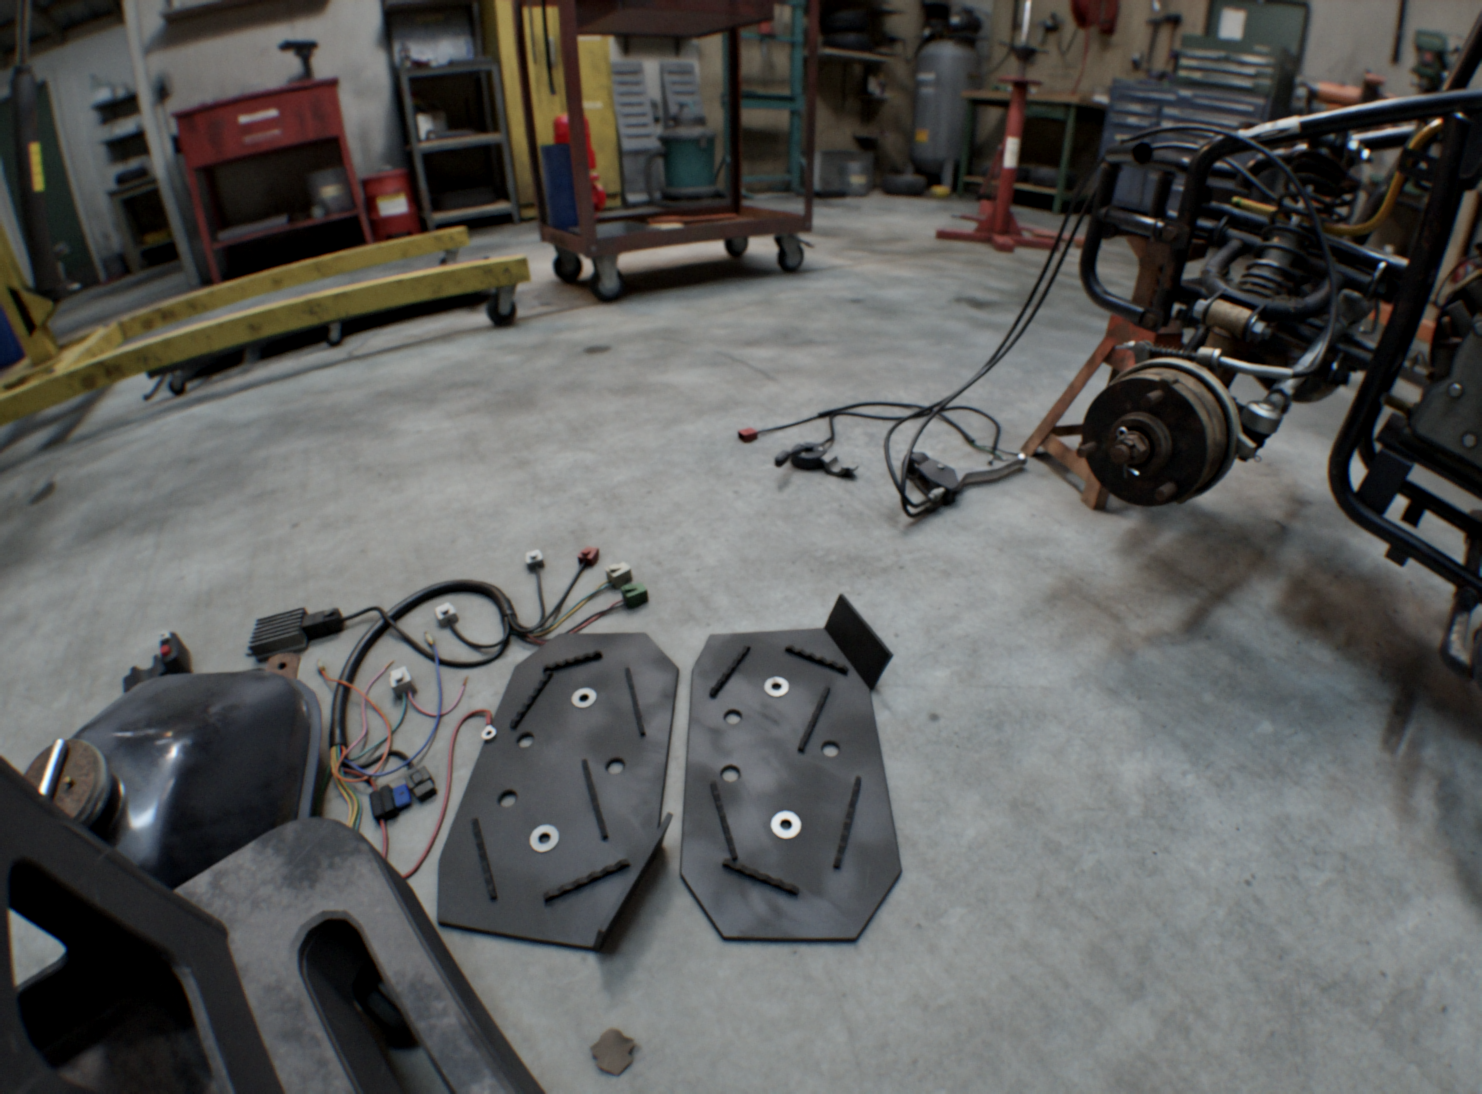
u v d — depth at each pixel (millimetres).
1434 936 299
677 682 531
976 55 4005
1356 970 297
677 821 427
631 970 342
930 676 539
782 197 3940
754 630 588
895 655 561
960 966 342
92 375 985
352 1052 204
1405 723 461
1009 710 506
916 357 1223
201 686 381
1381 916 323
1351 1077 242
